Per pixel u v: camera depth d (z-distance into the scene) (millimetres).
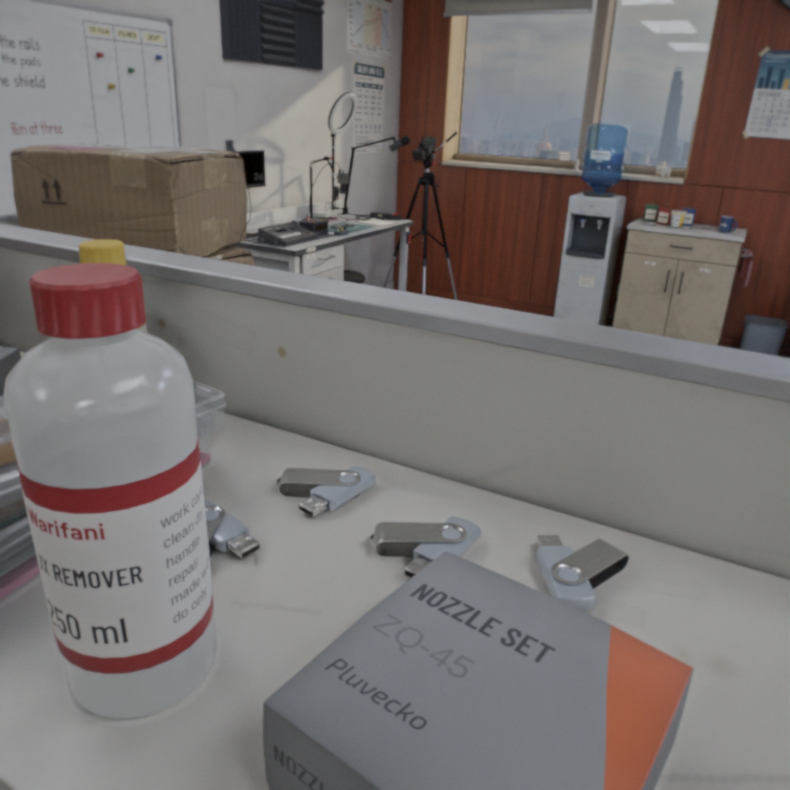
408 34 4870
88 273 217
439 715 212
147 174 654
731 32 3934
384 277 5483
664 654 240
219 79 3428
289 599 325
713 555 373
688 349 358
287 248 3348
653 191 4434
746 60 3945
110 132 2913
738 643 307
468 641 242
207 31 3286
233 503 402
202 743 249
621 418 373
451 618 253
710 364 338
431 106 4969
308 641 299
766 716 269
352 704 215
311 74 4077
